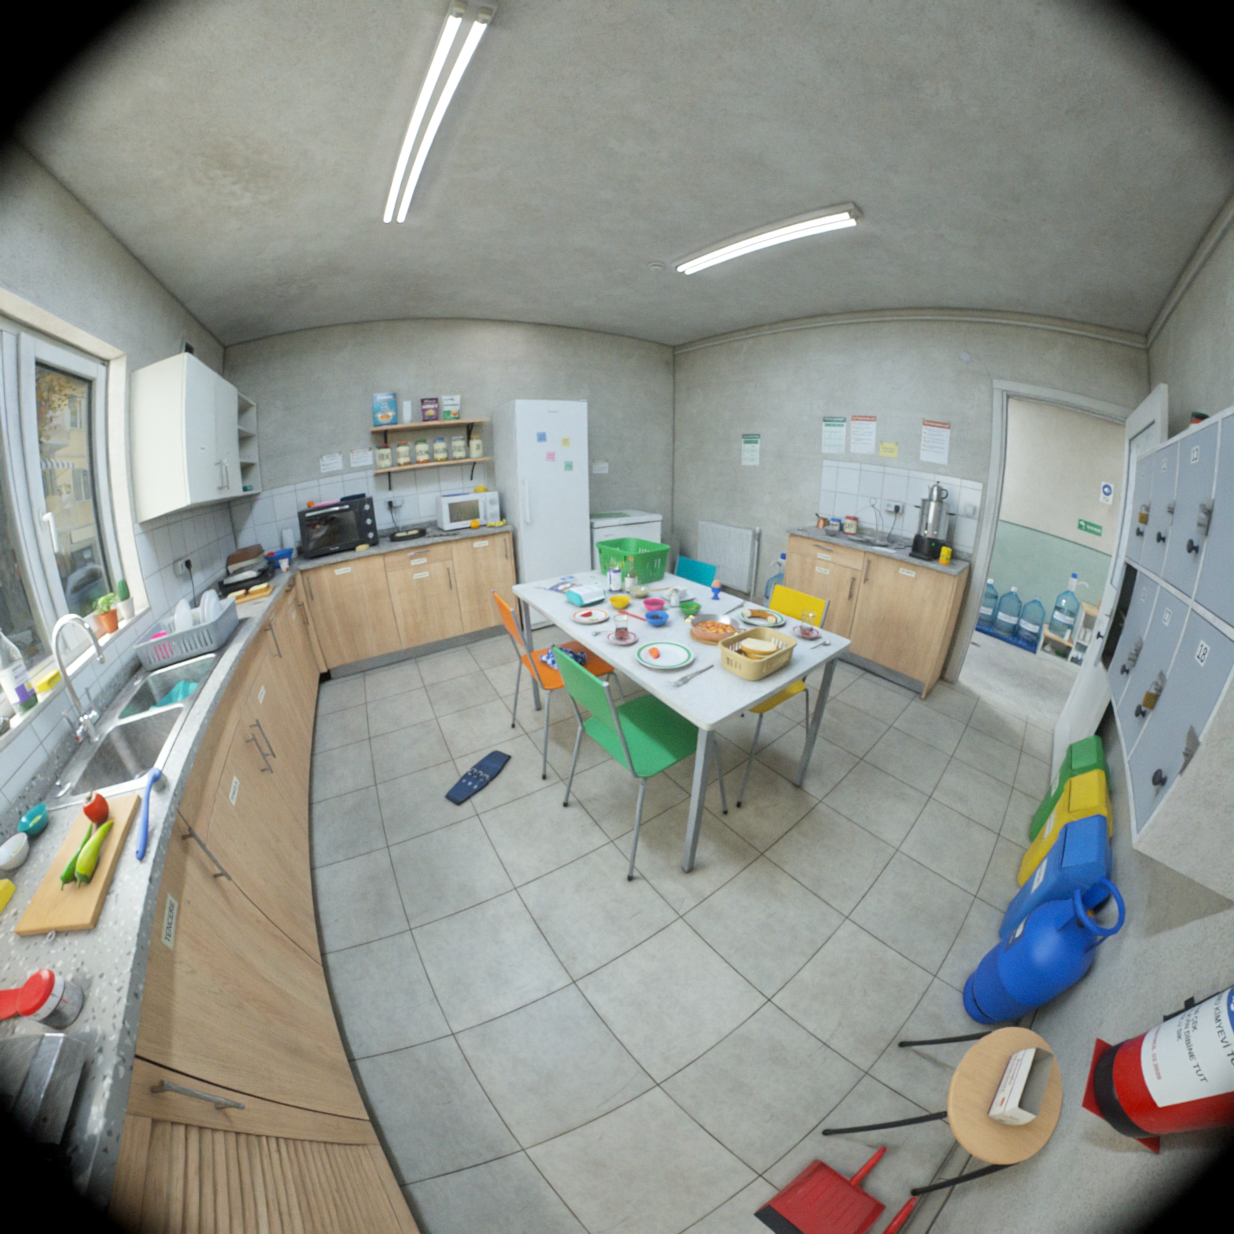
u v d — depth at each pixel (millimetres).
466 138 634
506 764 1851
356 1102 321
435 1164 265
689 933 1076
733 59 314
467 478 3137
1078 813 726
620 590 1902
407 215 1041
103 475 563
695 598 1833
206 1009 181
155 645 769
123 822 261
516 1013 792
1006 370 1521
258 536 2222
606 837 1469
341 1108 264
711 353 3480
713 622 1505
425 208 1030
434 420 2699
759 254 1668
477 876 1256
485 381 2927
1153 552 503
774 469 3331
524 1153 361
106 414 500
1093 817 639
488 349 2828
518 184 1009
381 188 775
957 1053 440
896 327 2033
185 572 1288
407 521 2953
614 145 799
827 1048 627
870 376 2355
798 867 1285
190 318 890
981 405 1768
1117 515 1847
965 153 370
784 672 1200
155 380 655
